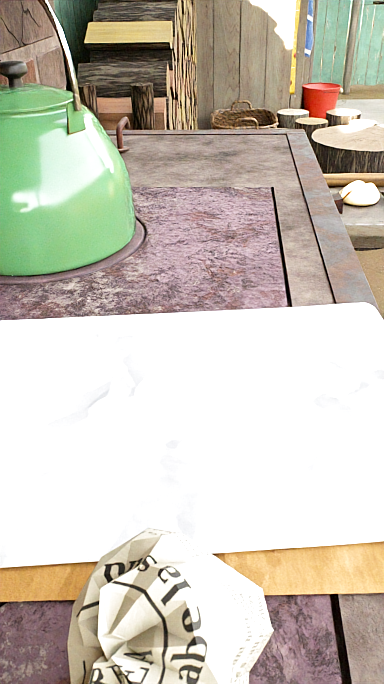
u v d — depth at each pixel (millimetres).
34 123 477
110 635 177
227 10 3123
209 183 738
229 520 276
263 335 417
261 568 255
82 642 188
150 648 169
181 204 669
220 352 400
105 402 355
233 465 307
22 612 241
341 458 310
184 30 2334
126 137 962
